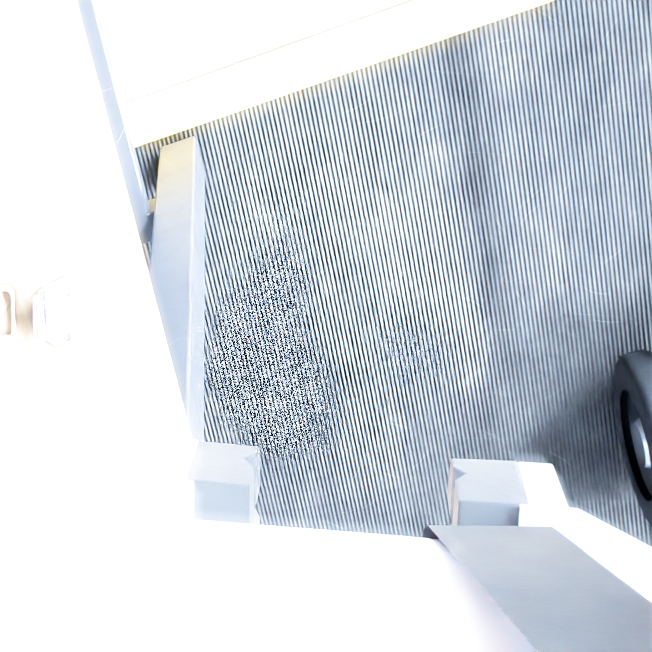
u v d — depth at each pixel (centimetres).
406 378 161.4
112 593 11.4
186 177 137.6
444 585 11.4
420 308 157.3
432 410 163.1
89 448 69.3
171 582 11.5
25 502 71.0
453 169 149.7
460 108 146.6
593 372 159.4
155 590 11.4
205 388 163.9
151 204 137.6
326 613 10.9
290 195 152.3
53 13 59.6
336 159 150.1
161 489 15.9
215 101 148.0
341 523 171.1
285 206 152.9
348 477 168.0
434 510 169.3
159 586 11.5
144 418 68.3
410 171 150.1
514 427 163.3
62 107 61.4
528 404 161.8
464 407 162.6
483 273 154.8
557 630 9.1
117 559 12.0
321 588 11.4
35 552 12.1
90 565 11.9
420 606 11.0
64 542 12.3
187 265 117.5
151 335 66.3
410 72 145.2
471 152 148.7
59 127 61.9
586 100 145.3
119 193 64.2
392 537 12.5
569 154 148.0
